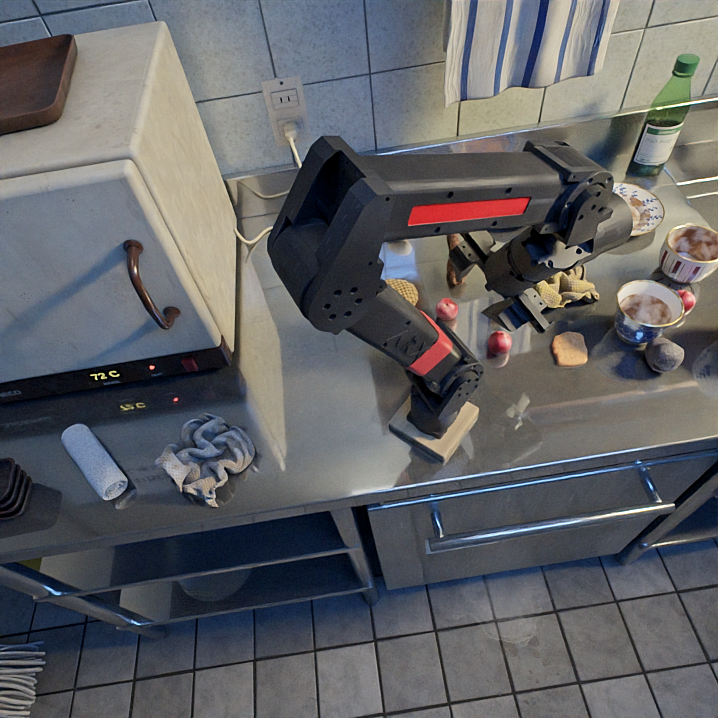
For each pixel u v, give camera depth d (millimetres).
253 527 967
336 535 943
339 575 1203
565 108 940
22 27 735
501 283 592
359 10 773
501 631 1302
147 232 561
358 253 357
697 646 1242
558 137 959
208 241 745
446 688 1245
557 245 520
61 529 673
